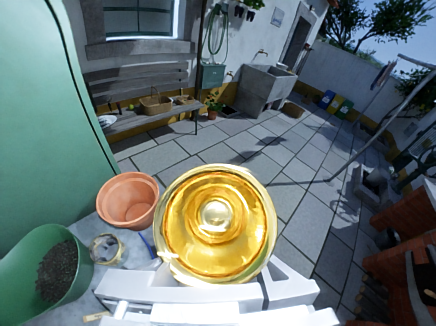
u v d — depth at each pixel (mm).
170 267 93
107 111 1478
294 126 3066
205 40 1746
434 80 2147
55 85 214
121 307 57
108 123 1298
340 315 929
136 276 69
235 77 2645
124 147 1745
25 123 202
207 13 1499
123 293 60
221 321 51
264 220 108
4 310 202
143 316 57
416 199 1149
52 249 335
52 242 341
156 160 1706
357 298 1007
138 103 1691
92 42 967
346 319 904
